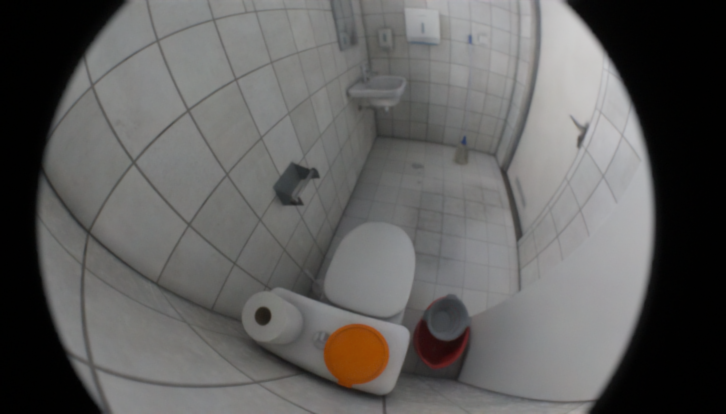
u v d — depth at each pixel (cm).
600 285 12.7
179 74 27.0
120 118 16.9
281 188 81.8
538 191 98.4
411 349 95.1
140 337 10.3
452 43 107.1
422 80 151.5
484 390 41.7
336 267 86.8
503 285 102.7
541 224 85.0
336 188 140.2
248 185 64.0
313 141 98.9
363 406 24.4
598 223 31.6
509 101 123.2
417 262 127.9
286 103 71.4
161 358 10.4
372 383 31.9
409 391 41.8
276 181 78.5
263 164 68.9
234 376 18.4
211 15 23.8
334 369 29.8
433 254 128.9
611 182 21.3
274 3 39.9
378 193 170.7
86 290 5.7
